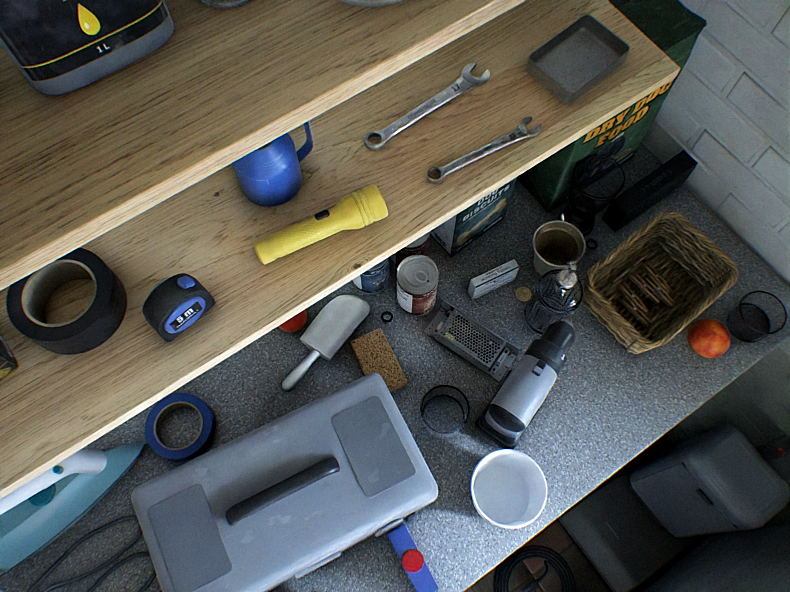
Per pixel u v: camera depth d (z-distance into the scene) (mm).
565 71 939
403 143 895
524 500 1113
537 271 1280
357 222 815
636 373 1208
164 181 487
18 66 484
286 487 938
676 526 1674
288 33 541
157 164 493
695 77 1202
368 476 960
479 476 1128
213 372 1206
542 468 1143
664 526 1748
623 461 1148
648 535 1884
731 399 1662
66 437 744
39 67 484
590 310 1238
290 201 860
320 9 550
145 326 794
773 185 1183
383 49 535
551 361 990
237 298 808
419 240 1189
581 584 1910
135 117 509
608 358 1218
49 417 752
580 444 1159
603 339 1232
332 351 1208
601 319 1217
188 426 1169
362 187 868
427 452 1153
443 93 919
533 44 960
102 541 1096
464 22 551
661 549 1870
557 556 1933
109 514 1113
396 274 1282
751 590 1326
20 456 736
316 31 541
